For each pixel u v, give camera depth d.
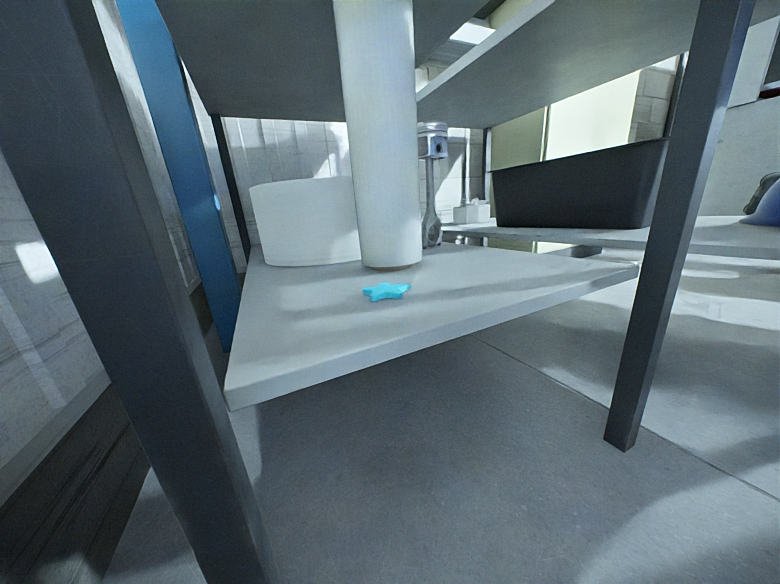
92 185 0.111
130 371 0.133
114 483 0.424
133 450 0.488
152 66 0.707
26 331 0.336
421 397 0.657
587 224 0.826
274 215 0.593
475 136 1.753
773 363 0.668
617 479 0.433
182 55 0.670
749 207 1.250
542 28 0.688
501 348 0.841
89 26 0.112
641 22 0.699
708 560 0.332
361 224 0.482
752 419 0.519
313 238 0.591
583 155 0.781
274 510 0.432
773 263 1.420
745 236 0.532
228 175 1.107
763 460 0.443
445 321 0.268
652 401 0.583
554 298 0.328
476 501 0.419
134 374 0.134
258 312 0.341
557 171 0.854
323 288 0.424
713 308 0.981
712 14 0.298
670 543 0.351
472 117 1.371
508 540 0.368
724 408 0.550
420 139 0.624
